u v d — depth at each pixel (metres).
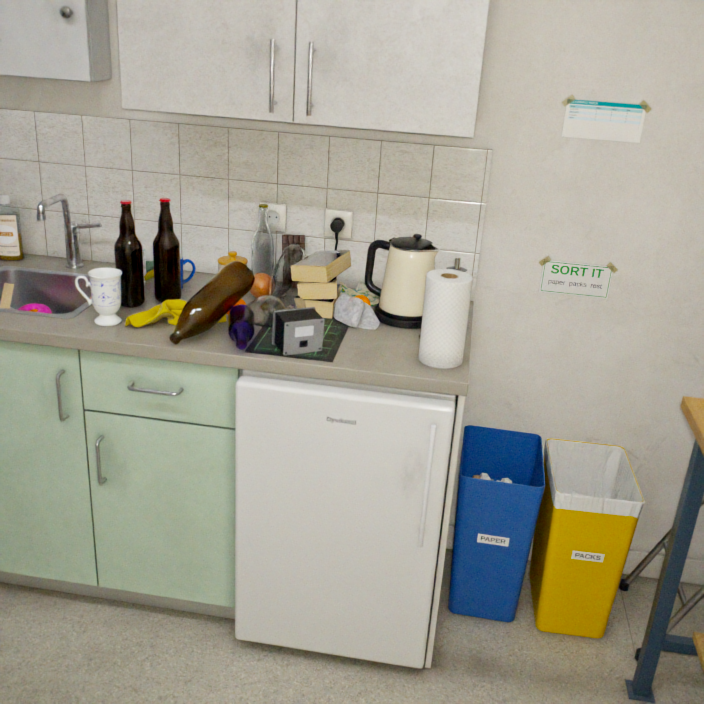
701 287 2.346
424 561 2.095
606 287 2.387
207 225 2.497
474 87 1.937
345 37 1.939
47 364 2.106
